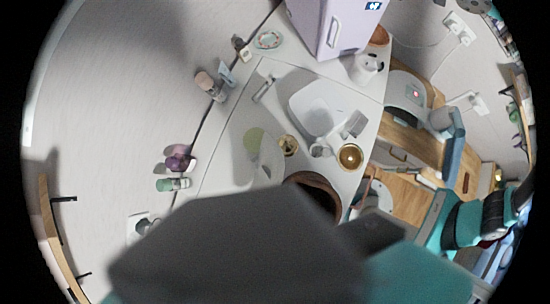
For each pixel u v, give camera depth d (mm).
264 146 367
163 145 348
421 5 230
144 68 207
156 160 339
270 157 370
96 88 124
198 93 402
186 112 389
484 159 520
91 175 151
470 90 331
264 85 414
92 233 142
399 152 598
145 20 148
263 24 481
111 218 208
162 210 414
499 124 233
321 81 393
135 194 286
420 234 340
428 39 338
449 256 257
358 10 238
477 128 439
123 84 177
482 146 476
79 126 109
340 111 382
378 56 428
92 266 109
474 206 197
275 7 513
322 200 378
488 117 304
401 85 447
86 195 138
